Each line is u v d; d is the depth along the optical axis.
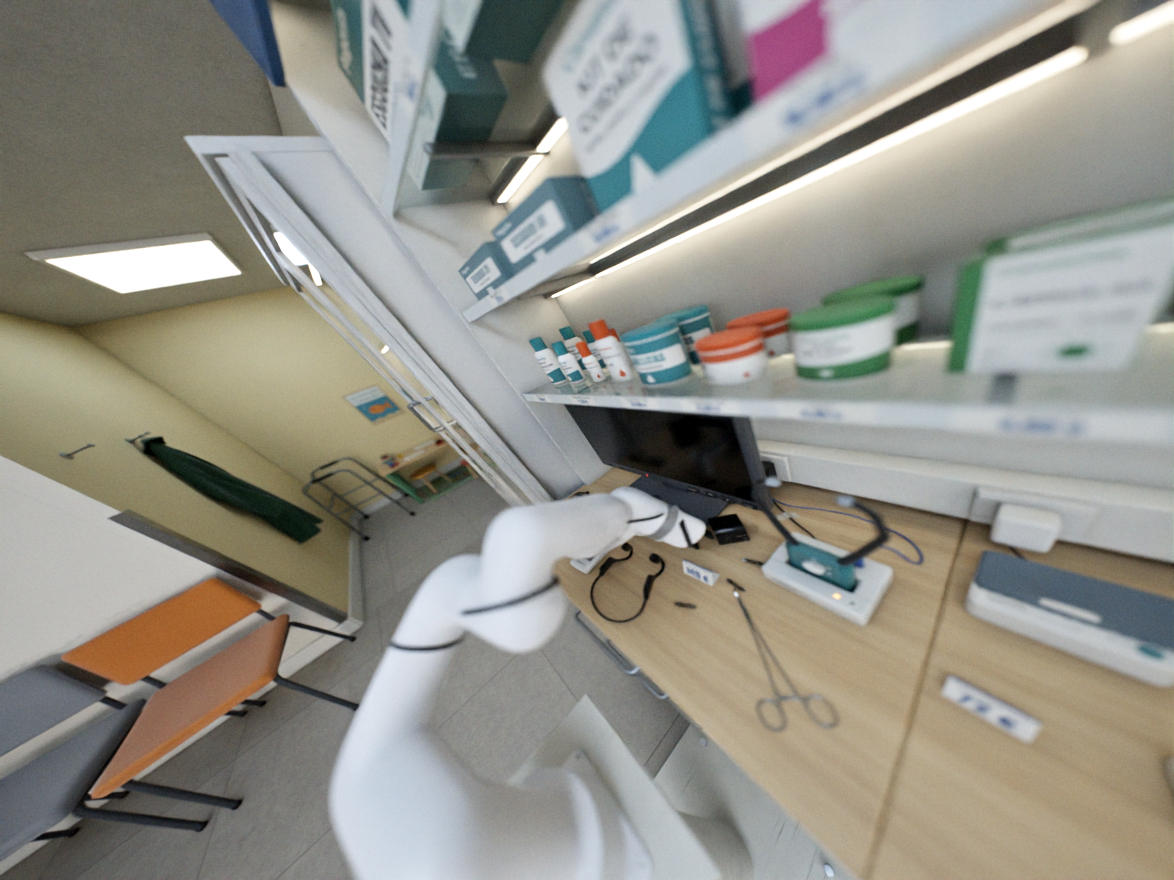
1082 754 0.261
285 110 1.004
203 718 1.012
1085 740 0.267
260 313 2.478
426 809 0.228
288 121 1.043
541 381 0.756
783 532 0.426
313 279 0.664
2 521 1.029
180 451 1.645
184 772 1.273
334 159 0.512
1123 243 0.160
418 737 0.286
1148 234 0.154
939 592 0.396
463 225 0.599
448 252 0.591
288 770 1.151
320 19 0.446
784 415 0.295
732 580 0.499
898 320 0.295
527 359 0.724
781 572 0.452
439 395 0.669
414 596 1.804
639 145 0.263
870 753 0.297
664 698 0.548
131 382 2.000
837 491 0.596
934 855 0.242
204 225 1.481
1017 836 0.238
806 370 0.299
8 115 0.810
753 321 0.383
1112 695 0.283
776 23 0.179
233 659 1.226
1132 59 0.196
